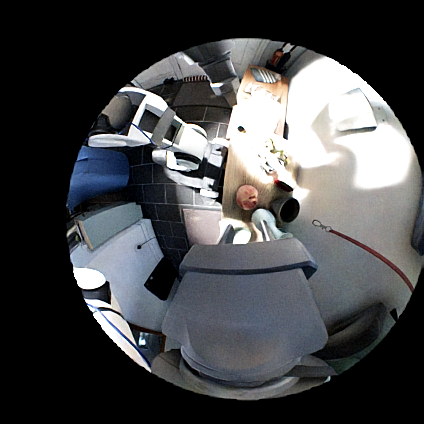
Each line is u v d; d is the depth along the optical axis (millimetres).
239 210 358
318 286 211
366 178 97
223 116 559
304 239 325
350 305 83
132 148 354
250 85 198
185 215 910
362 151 84
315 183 276
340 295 126
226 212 348
